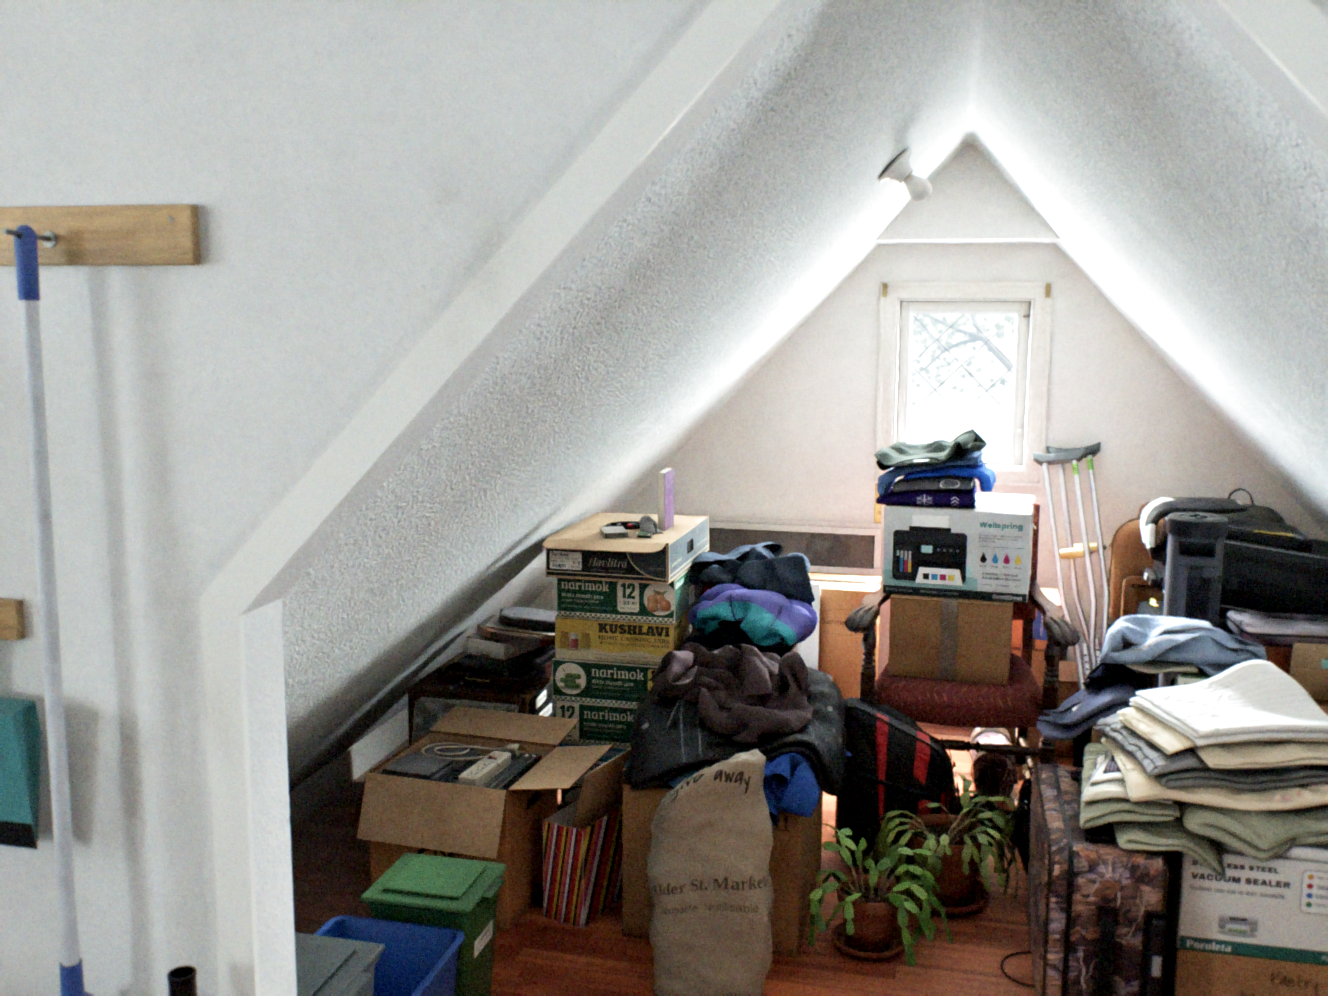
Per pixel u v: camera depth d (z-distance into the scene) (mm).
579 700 3772
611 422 3013
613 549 3543
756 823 2803
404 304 1622
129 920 1862
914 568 3917
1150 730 2819
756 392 4974
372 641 2808
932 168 4122
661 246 1960
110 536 1775
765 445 4996
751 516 5050
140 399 1733
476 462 2157
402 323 1626
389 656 3212
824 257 3736
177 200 1676
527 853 3302
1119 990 2680
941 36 2403
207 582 1749
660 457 4667
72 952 1797
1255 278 2253
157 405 1728
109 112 1681
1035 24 2162
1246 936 2685
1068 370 4688
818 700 3286
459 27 1553
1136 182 2487
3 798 1802
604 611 3718
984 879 3514
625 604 3700
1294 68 1335
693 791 2778
